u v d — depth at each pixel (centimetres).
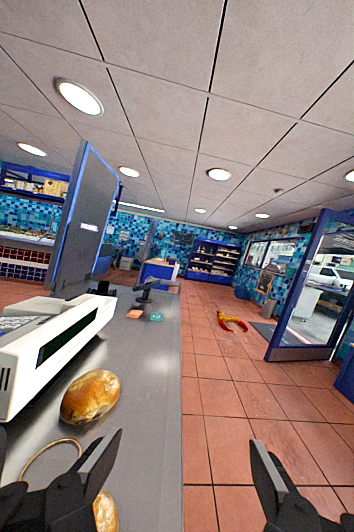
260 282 385.5
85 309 37.3
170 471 24.0
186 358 151.6
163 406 33.5
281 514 6.2
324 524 6.3
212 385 125.7
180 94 99.5
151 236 289.5
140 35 74.4
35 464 22.3
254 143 129.7
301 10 59.1
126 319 67.0
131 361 44.4
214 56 77.5
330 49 68.0
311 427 106.0
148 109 114.9
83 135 159.9
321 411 119.6
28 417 27.5
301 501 6.6
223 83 88.8
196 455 80.9
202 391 118.7
